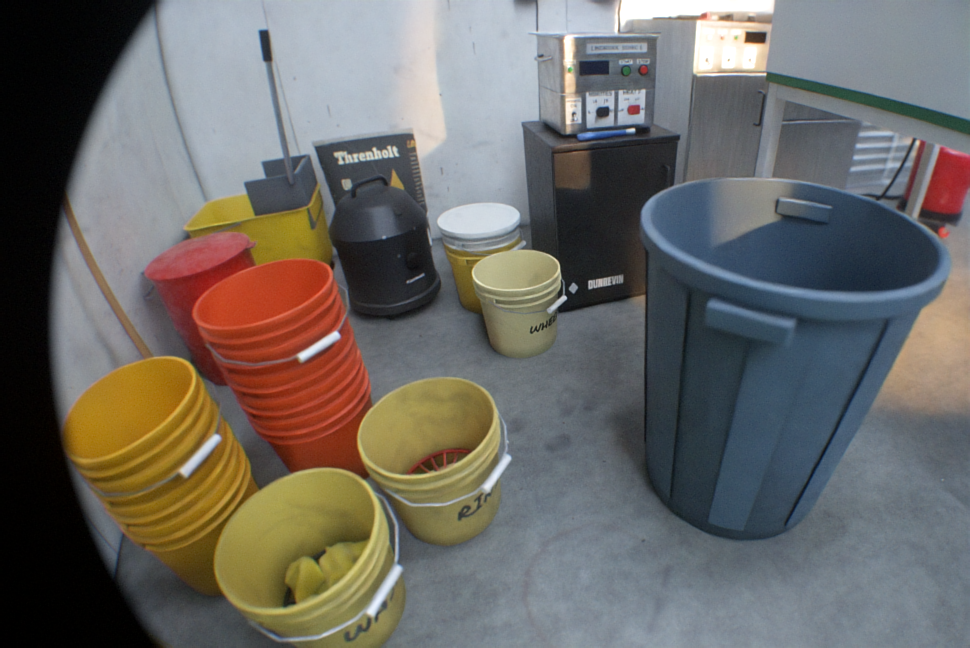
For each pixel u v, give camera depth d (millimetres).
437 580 943
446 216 1687
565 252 1629
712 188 1013
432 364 1529
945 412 1326
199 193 1788
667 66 1887
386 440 1024
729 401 781
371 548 720
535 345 1536
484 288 1406
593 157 1481
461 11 1837
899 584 911
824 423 774
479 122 2105
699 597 915
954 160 2182
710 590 926
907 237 841
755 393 740
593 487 1139
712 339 736
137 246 1289
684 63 1769
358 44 1768
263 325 812
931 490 1102
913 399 1377
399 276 1639
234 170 1833
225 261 1265
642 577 953
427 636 847
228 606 860
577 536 1032
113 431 787
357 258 1568
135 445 637
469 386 1048
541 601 911
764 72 1841
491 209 1749
